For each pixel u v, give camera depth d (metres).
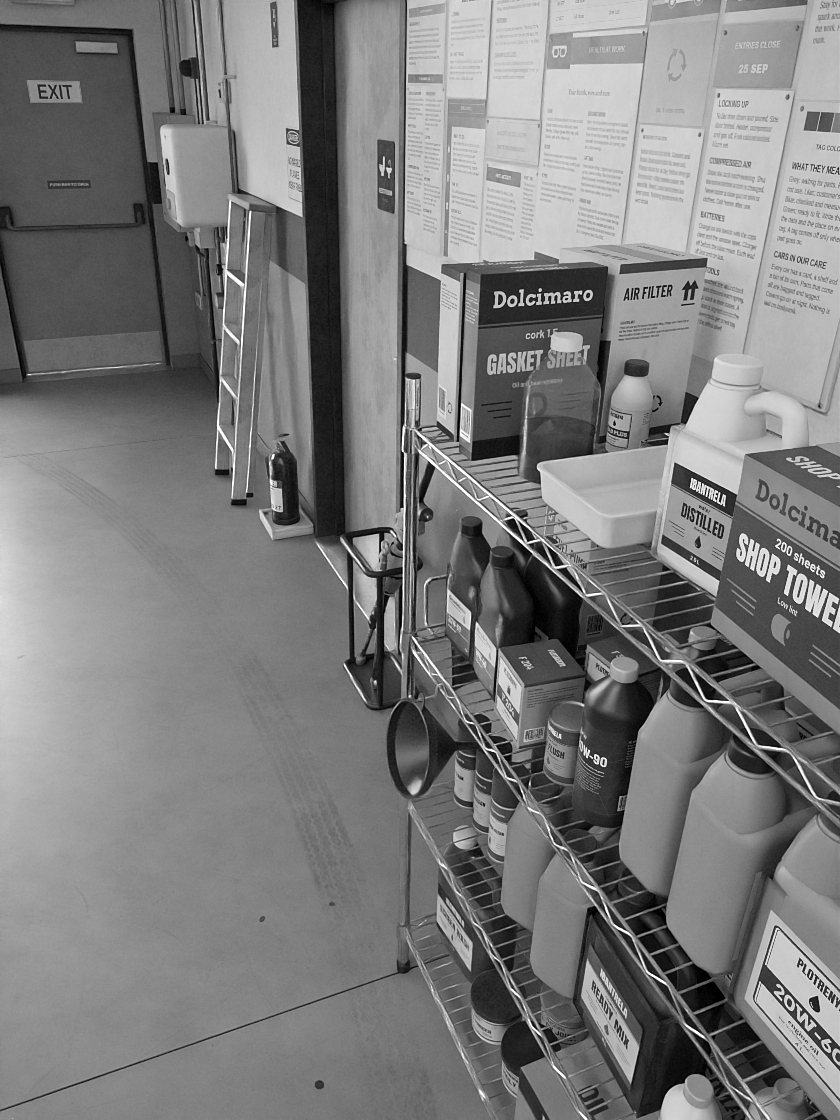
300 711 2.851
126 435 5.056
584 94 1.592
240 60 3.857
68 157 5.556
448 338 1.305
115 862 2.285
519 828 1.409
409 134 2.322
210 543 3.884
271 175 3.697
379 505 3.457
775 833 0.887
